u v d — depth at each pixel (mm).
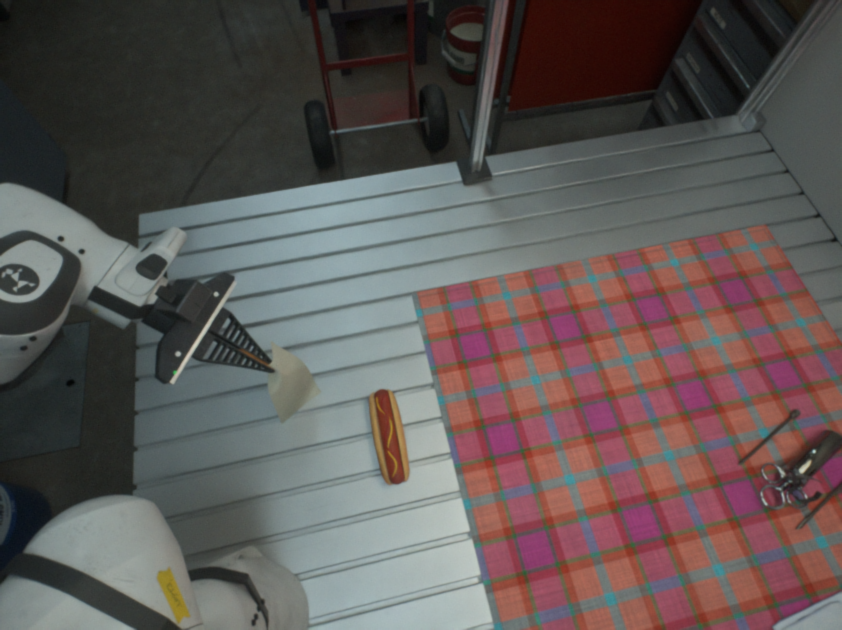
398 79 2335
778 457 773
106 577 355
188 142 2153
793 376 831
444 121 1945
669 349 850
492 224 970
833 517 735
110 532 376
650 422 795
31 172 1777
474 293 895
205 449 772
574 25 1644
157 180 2061
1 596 337
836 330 877
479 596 688
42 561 351
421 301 887
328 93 1940
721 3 1324
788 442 783
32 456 1572
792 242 950
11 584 344
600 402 809
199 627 385
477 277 910
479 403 806
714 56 1381
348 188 998
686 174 1021
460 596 688
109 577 356
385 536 720
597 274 914
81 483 1538
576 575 699
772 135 1049
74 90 2286
